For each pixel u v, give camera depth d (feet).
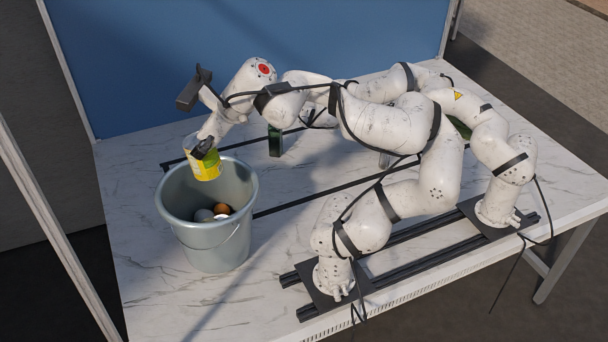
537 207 5.204
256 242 4.803
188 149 3.592
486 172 5.635
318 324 4.129
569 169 5.688
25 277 7.440
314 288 4.257
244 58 6.196
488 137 4.042
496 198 4.649
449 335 6.762
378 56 7.186
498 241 4.836
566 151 5.948
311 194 5.331
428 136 2.899
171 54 5.719
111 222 4.988
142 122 6.140
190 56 5.844
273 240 4.824
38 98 6.372
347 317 4.182
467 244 4.699
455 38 13.861
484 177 5.568
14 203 7.274
